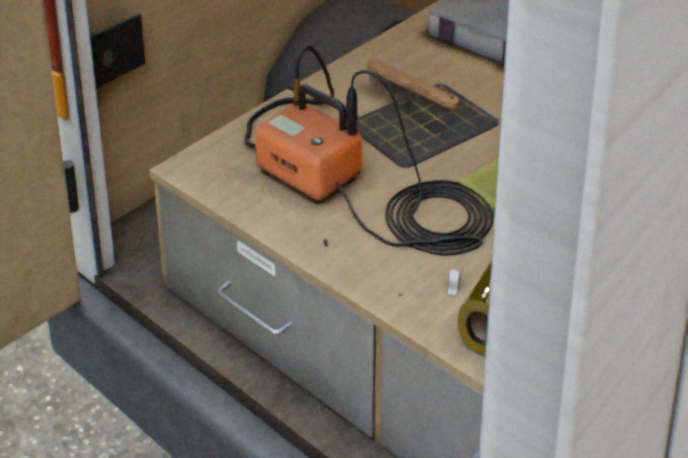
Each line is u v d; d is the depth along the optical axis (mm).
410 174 2210
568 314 329
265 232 2050
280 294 2044
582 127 303
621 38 250
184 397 2141
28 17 2045
